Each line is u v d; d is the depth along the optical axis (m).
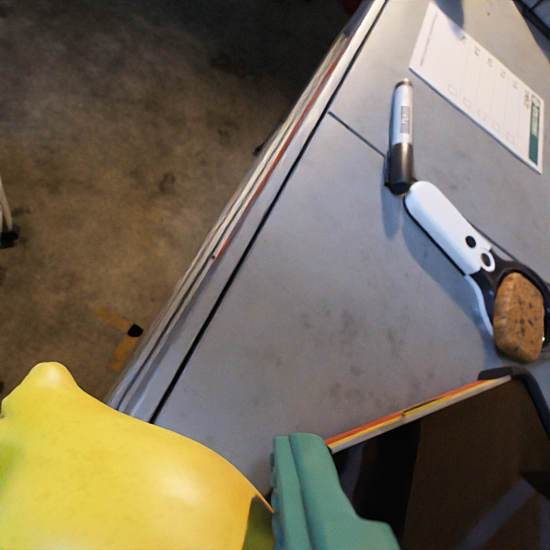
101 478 0.073
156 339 0.575
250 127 1.519
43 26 1.286
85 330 1.047
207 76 1.511
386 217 0.346
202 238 1.279
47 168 1.143
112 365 1.047
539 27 0.636
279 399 0.250
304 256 0.295
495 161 0.452
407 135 0.366
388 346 0.300
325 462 0.073
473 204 0.407
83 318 1.054
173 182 1.301
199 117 1.432
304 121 0.342
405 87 0.395
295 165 0.333
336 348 0.280
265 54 1.688
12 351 0.964
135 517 0.068
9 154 1.111
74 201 1.145
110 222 1.169
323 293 0.291
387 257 0.330
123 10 1.444
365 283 0.311
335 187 0.331
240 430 0.234
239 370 0.245
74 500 0.070
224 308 0.254
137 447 0.081
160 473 0.076
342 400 0.269
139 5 1.484
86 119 1.243
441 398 0.268
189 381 0.230
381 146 0.374
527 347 0.324
